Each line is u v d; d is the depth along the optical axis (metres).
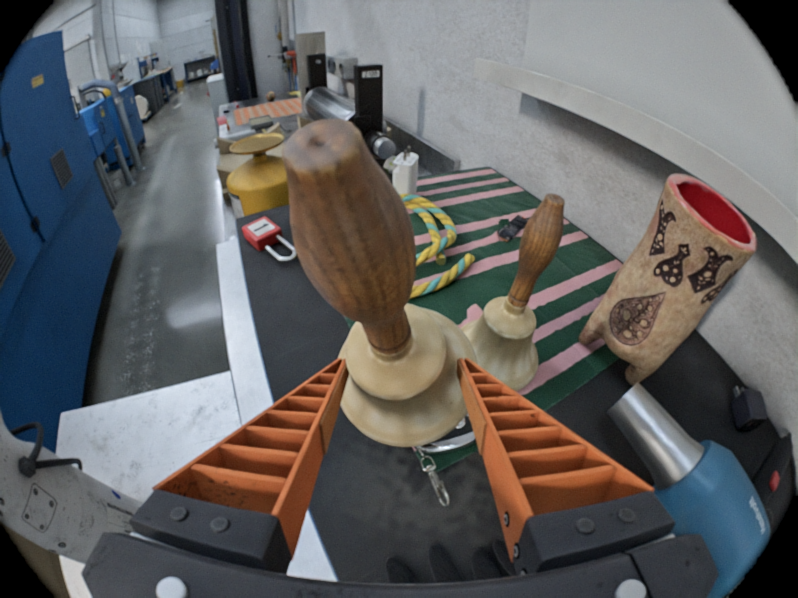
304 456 0.086
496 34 0.461
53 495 0.132
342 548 0.184
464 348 0.182
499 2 0.418
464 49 0.547
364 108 0.677
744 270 0.245
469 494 0.211
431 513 0.202
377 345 0.116
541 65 0.400
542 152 0.488
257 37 1.736
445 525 0.196
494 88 0.525
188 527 0.055
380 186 0.054
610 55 0.296
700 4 0.144
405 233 0.064
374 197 0.053
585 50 0.324
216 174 2.958
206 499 0.078
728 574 0.082
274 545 0.058
